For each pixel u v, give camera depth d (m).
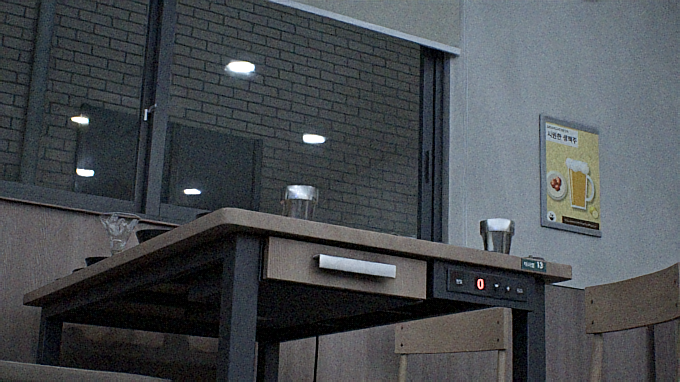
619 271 4.161
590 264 4.084
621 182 4.270
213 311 2.405
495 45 4.055
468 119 3.906
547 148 4.079
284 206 1.930
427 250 1.967
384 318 2.617
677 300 2.413
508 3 4.139
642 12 4.559
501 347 3.164
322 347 3.383
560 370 3.893
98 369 2.984
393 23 3.787
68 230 3.021
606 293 2.723
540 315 2.141
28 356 2.888
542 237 3.980
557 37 4.246
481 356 3.713
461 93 3.914
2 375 1.552
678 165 4.478
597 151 4.222
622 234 4.212
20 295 2.911
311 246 1.860
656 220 4.335
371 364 3.467
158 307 2.775
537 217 3.988
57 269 2.981
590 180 4.167
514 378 2.125
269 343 3.102
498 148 3.955
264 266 1.818
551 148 4.090
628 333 4.118
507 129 3.999
